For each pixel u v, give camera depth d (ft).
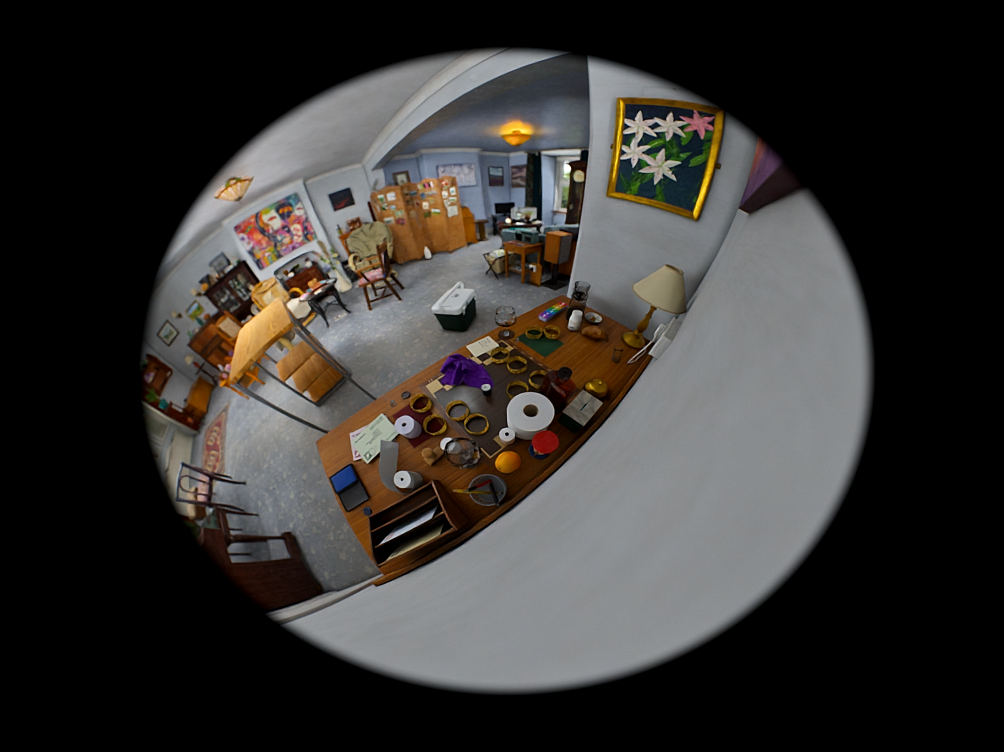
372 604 0.312
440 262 10.828
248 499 2.272
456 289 6.095
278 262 5.847
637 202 1.726
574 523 0.318
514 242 7.228
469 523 1.326
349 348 6.205
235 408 4.373
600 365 2.344
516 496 1.328
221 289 3.644
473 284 8.484
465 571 0.396
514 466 1.491
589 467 0.684
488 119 3.275
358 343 6.341
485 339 2.676
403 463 1.662
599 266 3.044
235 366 1.611
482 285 8.373
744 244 0.417
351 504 1.330
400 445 1.780
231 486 2.271
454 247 11.753
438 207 8.945
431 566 0.744
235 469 2.737
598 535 0.212
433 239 11.106
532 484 1.385
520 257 8.903
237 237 2.957
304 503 2.791
